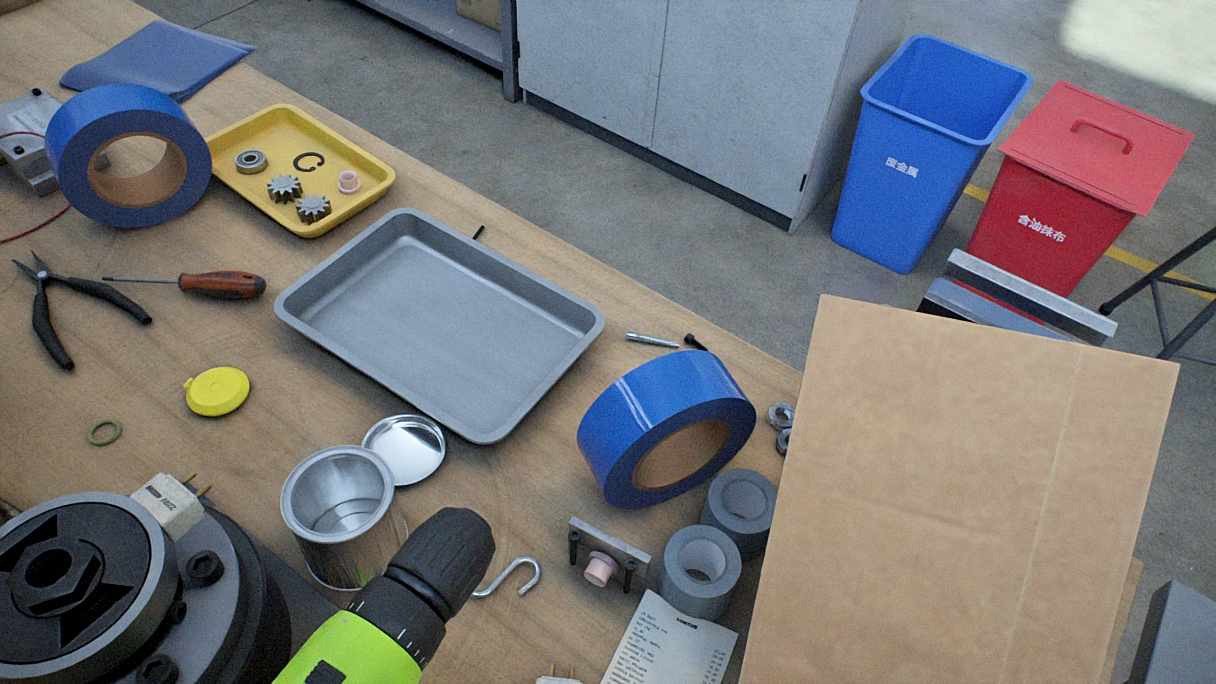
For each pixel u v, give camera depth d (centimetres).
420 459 68.5
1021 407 44.1
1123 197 163.4
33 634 42.8
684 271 204.8
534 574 62.8
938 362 45.4
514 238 86.4
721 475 63.7
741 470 64.1
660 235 212.8
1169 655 61.9
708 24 189.4
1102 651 43.4
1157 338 200.3
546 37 221.7
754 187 210.5
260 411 70.6
